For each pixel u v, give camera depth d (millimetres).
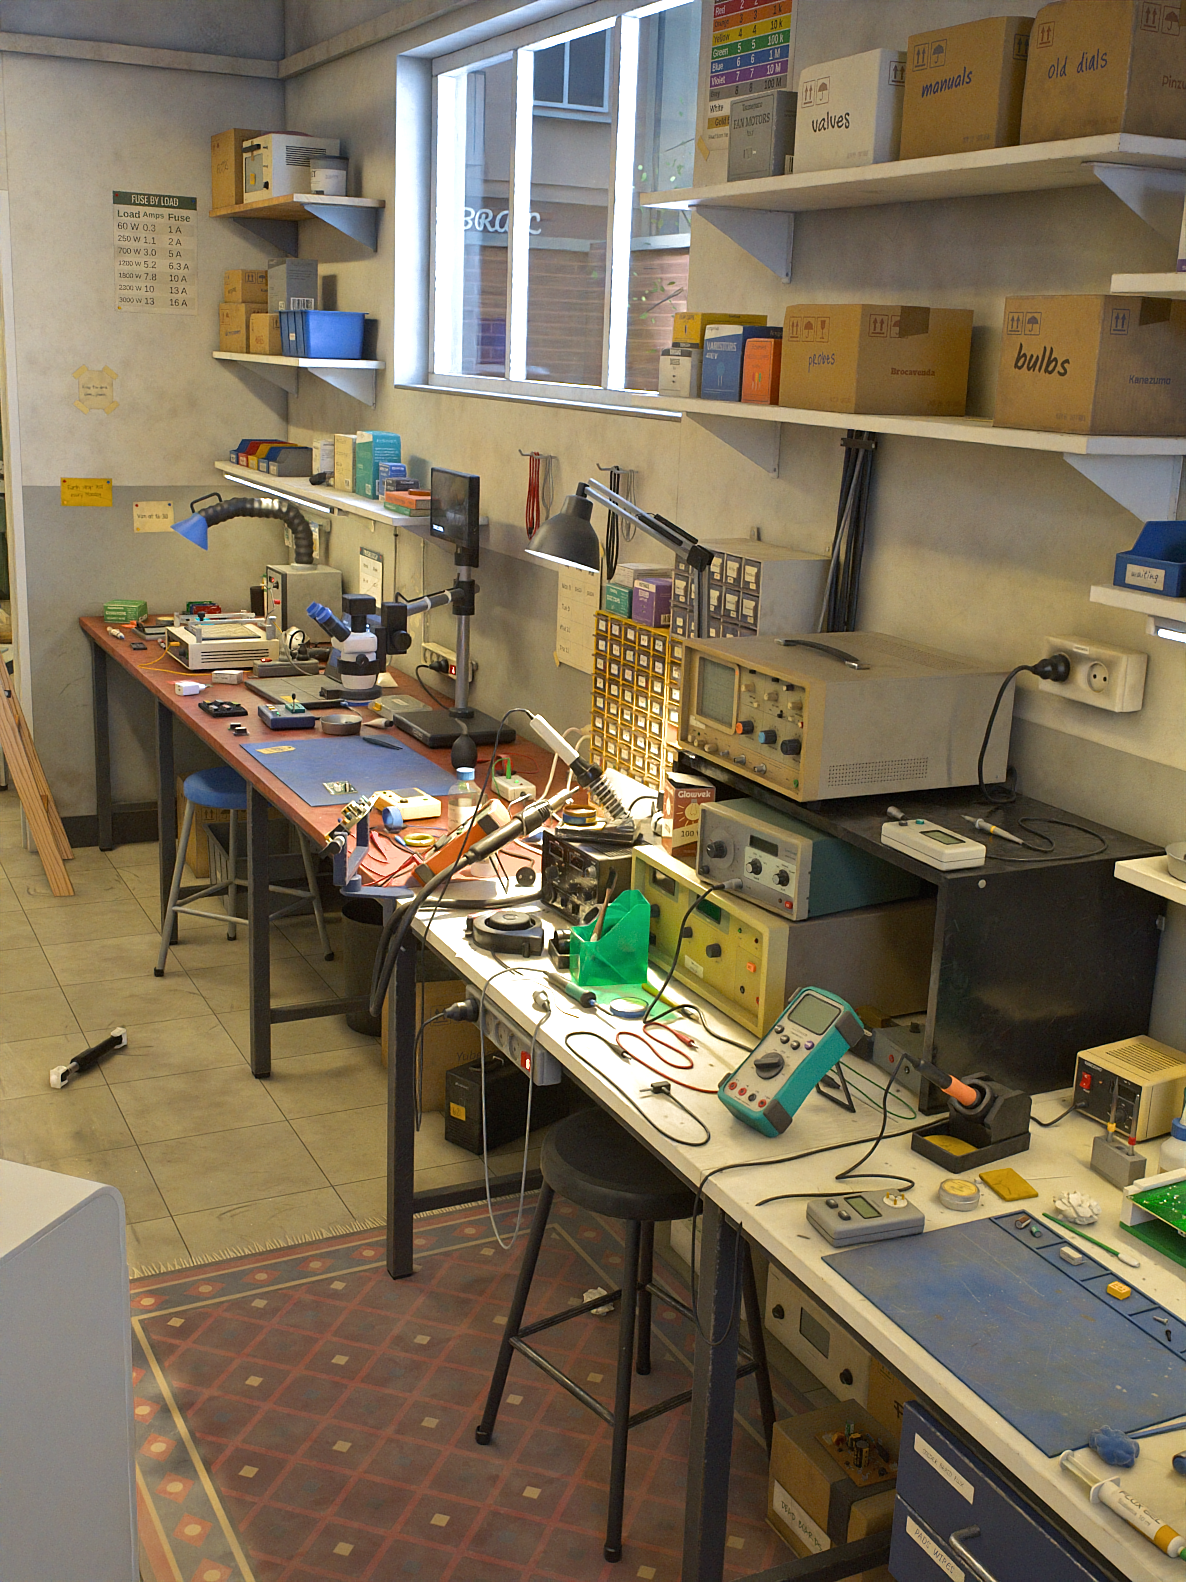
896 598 2713
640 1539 2501
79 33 5108
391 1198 3128
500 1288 3147
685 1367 2926
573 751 2767
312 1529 2495
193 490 5585
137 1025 4277
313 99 5158
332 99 4999
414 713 4141
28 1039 4169
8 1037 4176
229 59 5283
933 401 2443
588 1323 3046
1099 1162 2000
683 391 2871
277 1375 2859
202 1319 3012
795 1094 2058
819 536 2895
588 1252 3284
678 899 2559
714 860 2450
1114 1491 1412
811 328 2484
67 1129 3712
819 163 2436
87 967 4649
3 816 6031
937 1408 1647
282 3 5340
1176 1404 1559
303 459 5090
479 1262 3233
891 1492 2364
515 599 4077
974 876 2073
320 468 4935
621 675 3264
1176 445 2023
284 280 5009
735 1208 1906
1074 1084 2153
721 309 3125
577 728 3821
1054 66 1997
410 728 4033
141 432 5468
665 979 2563
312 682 4527
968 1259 1795
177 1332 2970
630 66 3630
